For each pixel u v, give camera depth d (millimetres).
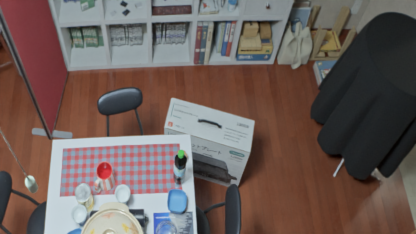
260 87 2800
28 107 2780
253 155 2594
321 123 2680
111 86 2829
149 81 2838
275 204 2461
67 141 1828
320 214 2430
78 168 1772
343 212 2432
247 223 2418
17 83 2864
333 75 2254
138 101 1986
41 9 2224
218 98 2770
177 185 1730
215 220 2430
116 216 1451
